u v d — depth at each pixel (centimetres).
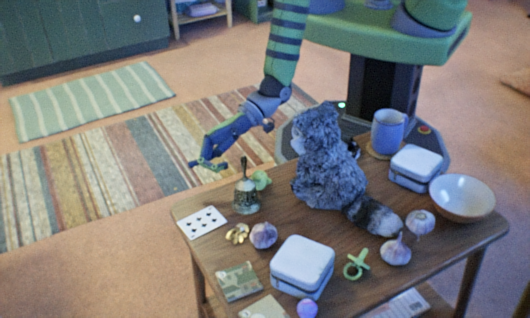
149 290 155.3
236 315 86.7
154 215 183.8
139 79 272.7
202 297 127.8
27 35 259.5
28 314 148.4
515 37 309.3
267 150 214.8
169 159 211.6
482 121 229.5
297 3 103.3
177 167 206.8
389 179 116.3
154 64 289.9
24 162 212.9
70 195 193.8
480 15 341.8
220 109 244.4
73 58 283.7
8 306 150.9
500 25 326.1
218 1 354.3
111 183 199.3
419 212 96.9
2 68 262.0
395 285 90.9
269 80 109.8
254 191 107.0
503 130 222.8
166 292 154.5
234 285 91.3
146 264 164.2
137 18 280.6
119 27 281.7
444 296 149.5
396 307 125.1
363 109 179.4
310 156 105.1
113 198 191.6
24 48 262.2
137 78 273.7
